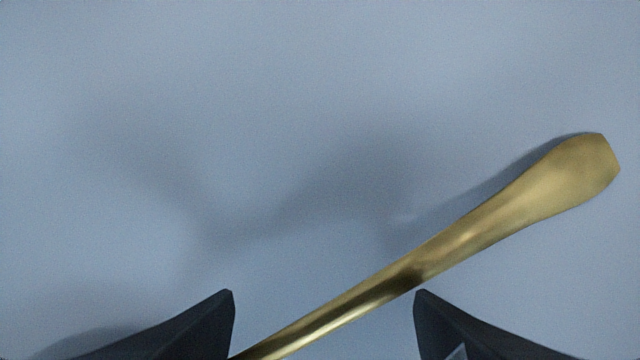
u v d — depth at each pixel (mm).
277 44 150
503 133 147
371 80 149
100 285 169
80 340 173
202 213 161
